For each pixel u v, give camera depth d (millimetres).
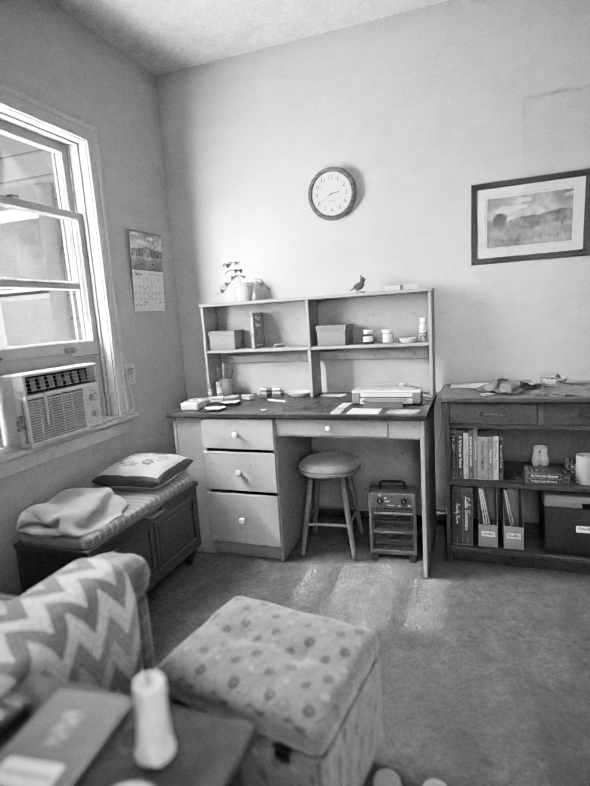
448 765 1344
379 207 2622
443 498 2770
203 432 2493
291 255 2822
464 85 2402
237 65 2743
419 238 2583
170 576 2412
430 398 2471
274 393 2790
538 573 2244
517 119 2354
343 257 2728
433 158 2499
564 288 2406
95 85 2455
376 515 2526
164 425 2971
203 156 2896
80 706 812
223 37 2556
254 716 1076
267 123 2742
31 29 2109
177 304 3108
